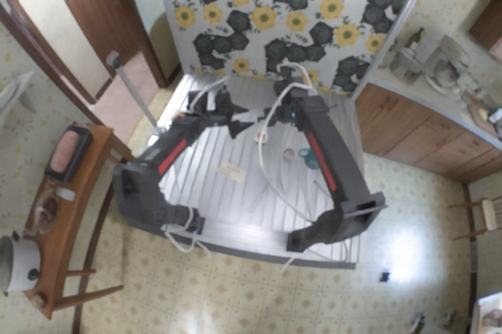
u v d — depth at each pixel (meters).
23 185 0.600
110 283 1.125
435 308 0.962
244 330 1.044
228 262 1.266
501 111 0.637
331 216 0.258
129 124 1.791
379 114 1.086
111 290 0.965
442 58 0.778
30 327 0.465
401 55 0.777
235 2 0.617
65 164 0.699
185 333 1.012
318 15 0.602
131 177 0.274
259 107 0.920
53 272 0.516
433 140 1.080
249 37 0.778
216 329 1.041
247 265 1.259
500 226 0.842
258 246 0.625
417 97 0.814
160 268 1.221
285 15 0.639
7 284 0.307
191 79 1.017
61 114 0.805
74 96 0.863
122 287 1.102
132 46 2.287
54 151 0.725
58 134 0.815
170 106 0.926
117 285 1.126
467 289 0.965
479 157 0.968
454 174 1.343
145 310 1.065
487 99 0.887
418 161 1.392
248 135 0.847
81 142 0.814
